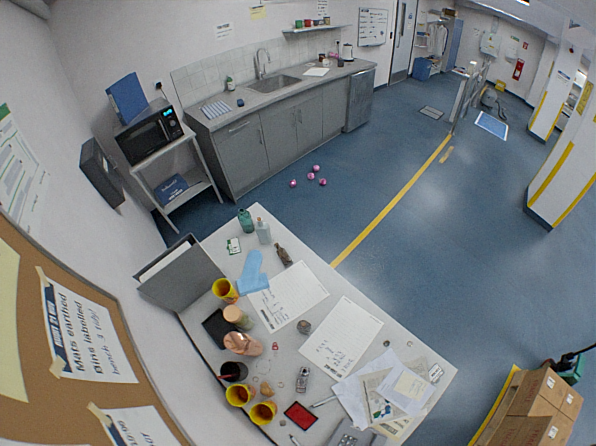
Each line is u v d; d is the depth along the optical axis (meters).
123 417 0.192
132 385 0.286
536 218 1.788
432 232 1.883
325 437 0.538
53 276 0.266
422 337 1.327
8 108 0.215
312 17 2.077
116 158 1.569
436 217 1.985
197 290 0.875
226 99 1.839
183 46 1.450
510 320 1.241
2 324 0.083
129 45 1.127
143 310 0.625
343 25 2.191
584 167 1.032
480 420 0.801
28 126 0.335
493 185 2.214
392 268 1.704
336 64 2.369
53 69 0.625
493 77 4.802
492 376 1.001
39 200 0.325
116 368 0.282
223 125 1.584
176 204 1.891
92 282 0.427
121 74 1.223
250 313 0.871
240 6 1.519
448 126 3.078
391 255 1.779
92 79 1.062
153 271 0.676
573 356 0.597
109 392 0.214
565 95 1.937
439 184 2.262
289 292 0.922
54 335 0.183
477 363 1.106
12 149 0.236
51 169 0.447
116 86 1.073
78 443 0.073
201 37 1.503
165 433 0.240
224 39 1.655
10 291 0.129
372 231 1.943
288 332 0.816
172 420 0.295
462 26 4.277
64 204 0.467
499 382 0.948
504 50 3.943
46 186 0.382
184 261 0.733
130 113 1.265
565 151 1.185
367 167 2.482
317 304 0.884
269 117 1.908
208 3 1.323
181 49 1.456
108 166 0.968
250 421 0.602
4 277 0.126
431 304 1.474
